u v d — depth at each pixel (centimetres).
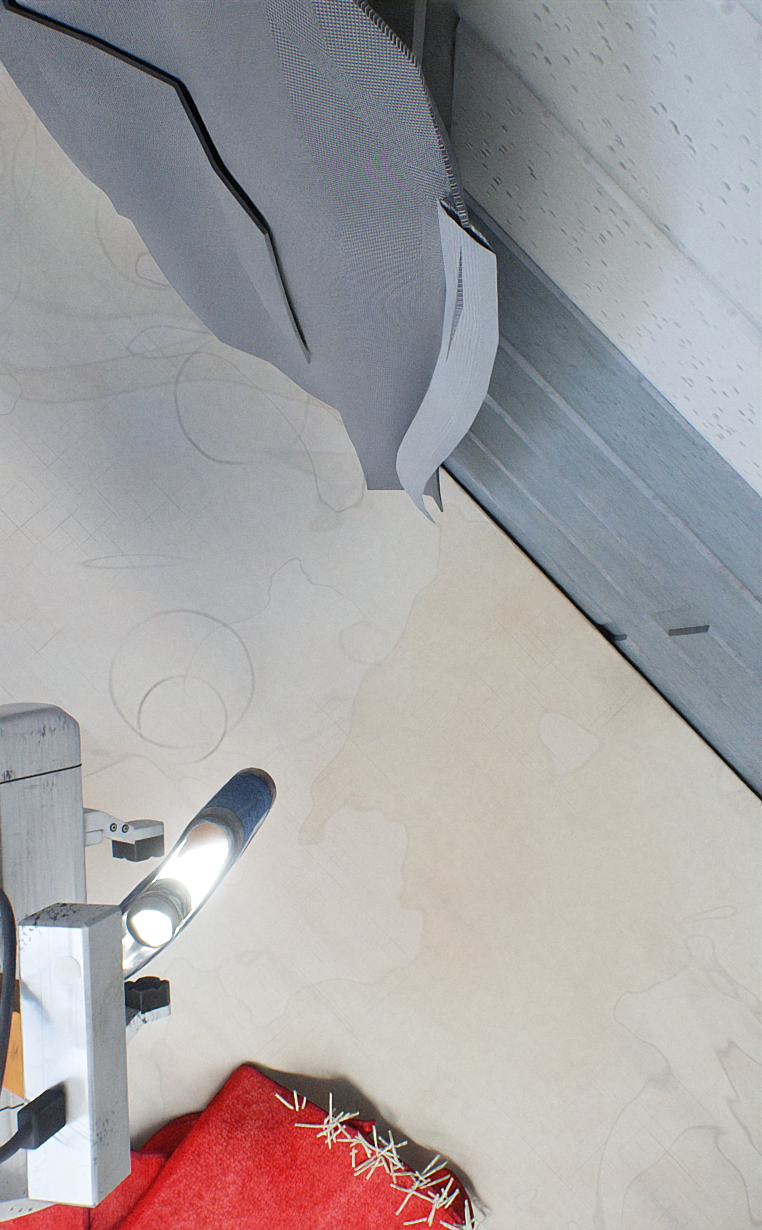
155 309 91.1
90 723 89.8
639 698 90.0
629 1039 89.0
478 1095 88.8
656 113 30.3
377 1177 86.7
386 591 90.3
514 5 31.9
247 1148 84.9
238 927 89.3
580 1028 89.0
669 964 89.2
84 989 42.6
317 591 90.3
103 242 91.3
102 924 43.5
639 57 29.0
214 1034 88.9
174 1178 84.3
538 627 90.2
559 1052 89.0
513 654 90.1
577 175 36.5
